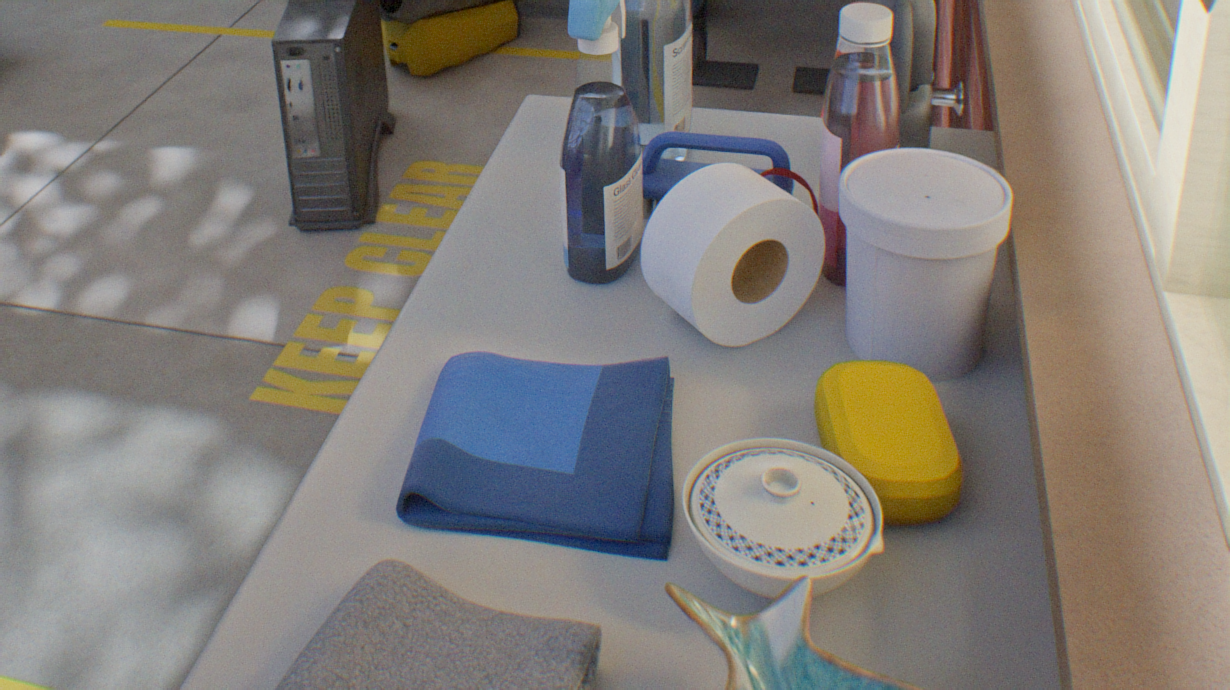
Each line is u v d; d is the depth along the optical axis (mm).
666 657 777
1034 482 887
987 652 766
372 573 802
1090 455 765
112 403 2435
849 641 779
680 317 1083
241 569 2041
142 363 2541
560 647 758
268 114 3511
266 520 2134
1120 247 934
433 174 3149
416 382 1028
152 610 1977
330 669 752
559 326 1083
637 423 948
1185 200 829
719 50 3697
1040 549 833
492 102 3488
